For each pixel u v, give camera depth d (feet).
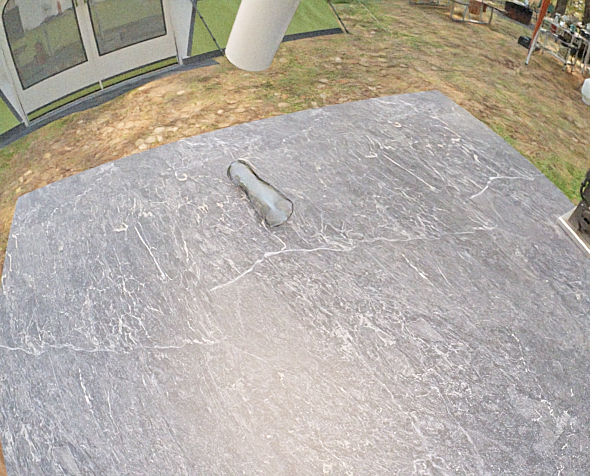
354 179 2.335
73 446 1.185
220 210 2.142
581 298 1.664
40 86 7.873
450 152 2.586
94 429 1.256
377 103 3.082
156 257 1.901
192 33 9.839
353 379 1.457
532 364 1.434
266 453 1.247
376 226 2.053
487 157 2.570
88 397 1.353
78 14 7.158
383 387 1.427
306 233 2.017
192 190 2.268
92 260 1.882
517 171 2.467
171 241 1.979
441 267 1.851
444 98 3.247
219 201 2.195
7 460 1.044
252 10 1.109
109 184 2.336
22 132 8.101
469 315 1.647
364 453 1.239
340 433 1.300
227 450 1.250
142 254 1.915
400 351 1.538
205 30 9.997
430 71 10.032
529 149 7.253
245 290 1.765
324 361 1.517
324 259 1.894
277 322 1.648
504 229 2.042
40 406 1.284
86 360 1.476
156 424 1.305
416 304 1.702
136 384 1.420
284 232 2.022
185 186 2.297
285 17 1.144
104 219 2.103
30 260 1.873
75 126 7.951
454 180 2.353
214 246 1.954
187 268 1.853
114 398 1.365
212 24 10.032
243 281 1.801
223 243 1.969
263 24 1.151
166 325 1.626
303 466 1.211
